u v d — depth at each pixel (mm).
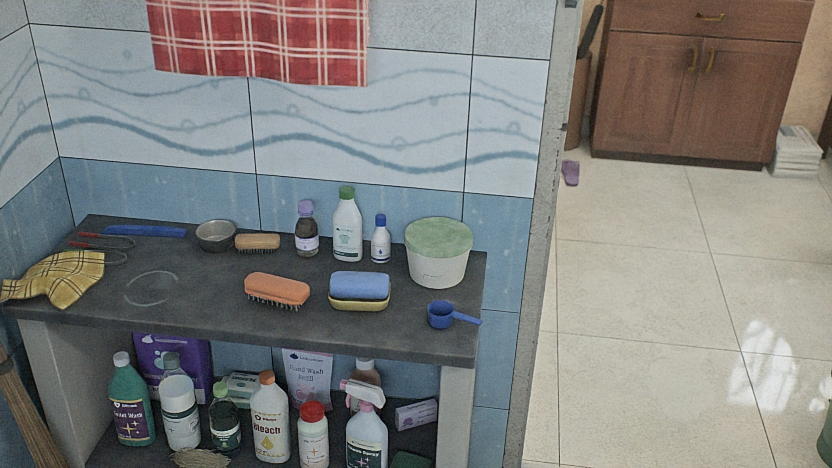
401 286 1683
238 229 1853
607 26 3626
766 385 2582
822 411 2490
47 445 1697
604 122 3747
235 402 2005
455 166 1705
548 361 2654
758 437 2392
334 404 2041
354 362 2026
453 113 1643
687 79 3590
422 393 2049
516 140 1655
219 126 1732
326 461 1849
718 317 2873
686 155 3776
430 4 1535
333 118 1686
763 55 3499
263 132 1725
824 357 2704
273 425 1807
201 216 1860
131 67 1688
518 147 1663
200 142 1759
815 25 3697
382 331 1558
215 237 1822
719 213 3487
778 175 3772
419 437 1954
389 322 1582
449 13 1539
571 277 3059
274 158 1754
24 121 1685
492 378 1992
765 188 3686
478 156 1685
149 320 1569
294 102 1679
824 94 3854
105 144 1795
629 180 3720
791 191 3668
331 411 2020
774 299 2972
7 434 1730
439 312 1604
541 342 2735
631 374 2611
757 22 3424
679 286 3026
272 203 1815
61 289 1610
